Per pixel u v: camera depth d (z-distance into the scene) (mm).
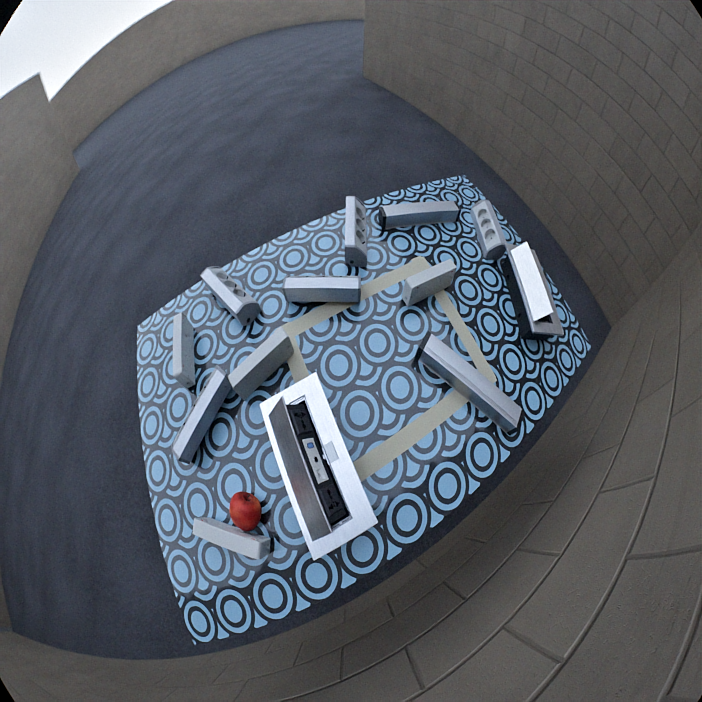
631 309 1323
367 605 857
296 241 732
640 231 1044
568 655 160
